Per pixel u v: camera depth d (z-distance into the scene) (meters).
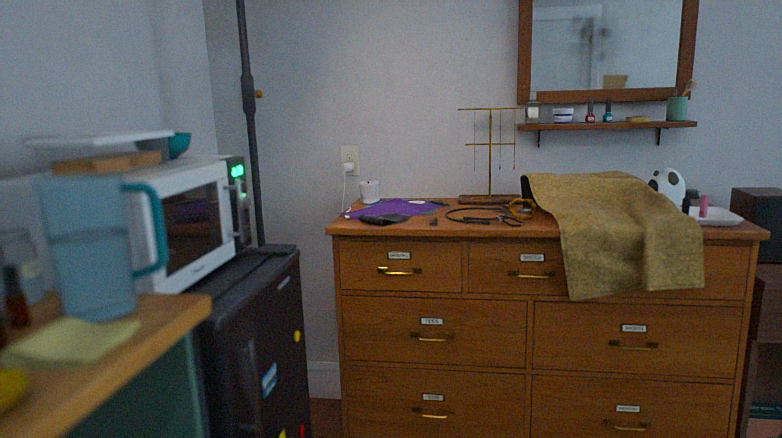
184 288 1.091
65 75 1.296
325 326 2.160
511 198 1.856
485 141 1.896
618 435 1.577
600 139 1.835
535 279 1.508
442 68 1.861
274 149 2.023
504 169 1.908
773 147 1.757
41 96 1.225
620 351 1.518
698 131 1.781
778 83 1.713
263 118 2.001
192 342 1.002
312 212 2.057
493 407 1.619
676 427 1.544
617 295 1.482
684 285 1.404
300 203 2.056
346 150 1.975
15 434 0.547
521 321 1.543
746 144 1.768
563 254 1.450
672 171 1.648
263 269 1.256
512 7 1.782
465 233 1.490
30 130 1.196
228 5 1.925
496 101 1.859
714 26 1.704
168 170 1.093
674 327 1.478
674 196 1.633
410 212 1.709
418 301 1.577
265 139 2.019
